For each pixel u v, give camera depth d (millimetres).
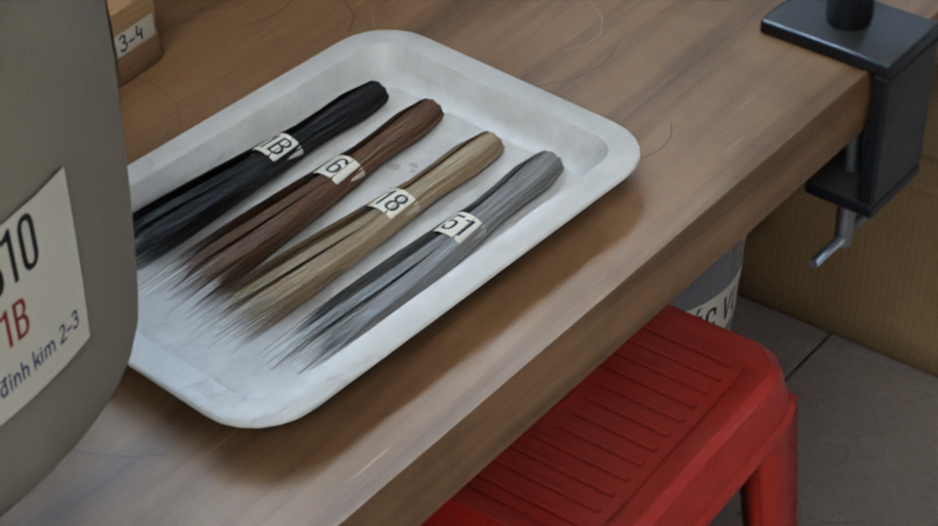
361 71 851
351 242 744
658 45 881
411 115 814
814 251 1840
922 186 1710
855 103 862
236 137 804
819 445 1761
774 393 1197
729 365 1204
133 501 651
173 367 677
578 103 844
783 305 1907
